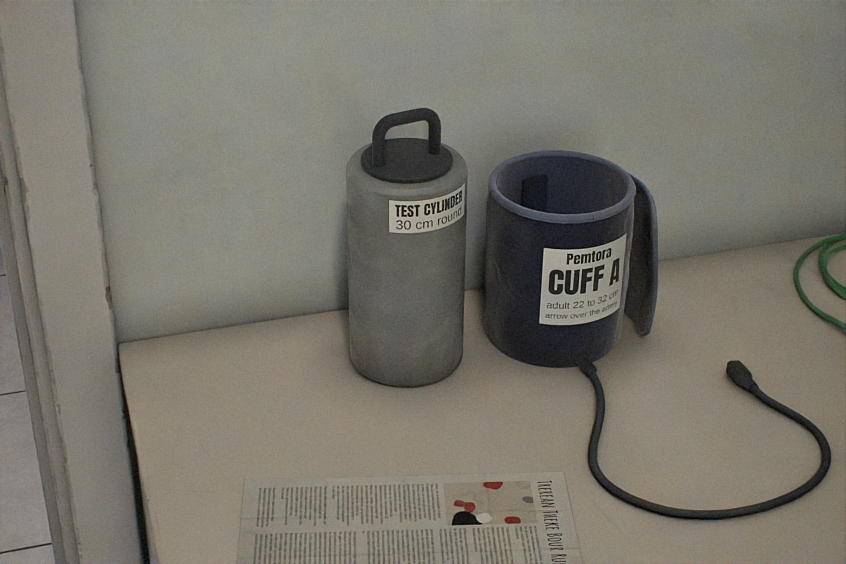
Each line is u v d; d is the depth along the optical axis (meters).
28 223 1.097
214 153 1.126
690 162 1.267
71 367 1.173
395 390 1.129
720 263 1.306
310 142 1.146
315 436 1.077
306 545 0.971
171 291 1.178
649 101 1.221
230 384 1.134
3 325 2.590
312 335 1.197
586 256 1.101
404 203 1.041
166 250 1.157
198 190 1.138
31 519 2.132
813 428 1.081
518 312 1.140
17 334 1.200
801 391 1.133
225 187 1.144
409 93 1.149
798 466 1.051
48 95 1.049
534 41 1.159
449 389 1.131
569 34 1.165
